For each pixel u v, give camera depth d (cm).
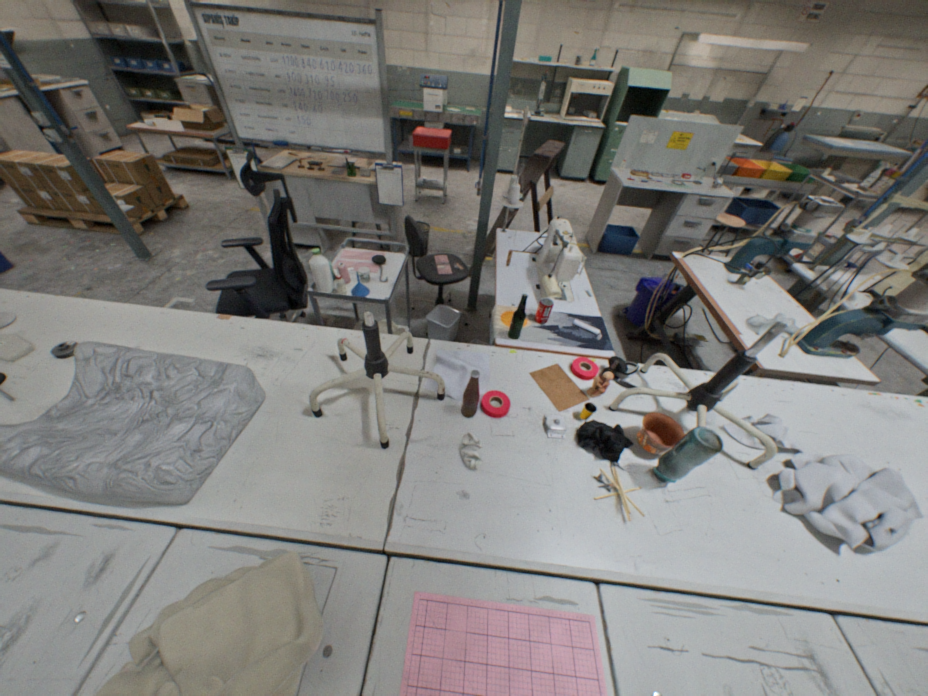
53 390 113.9
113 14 502.8
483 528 92.2
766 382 140.0
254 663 62.0
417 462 104.5
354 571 82.1
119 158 324.1
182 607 71.7
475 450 107.1
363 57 217.3
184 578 78.9
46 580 76.9
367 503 94.8
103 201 267.6
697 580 86.8
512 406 122.3
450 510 94.9
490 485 100.9
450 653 72.5
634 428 119.0
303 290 203.6
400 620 76.1
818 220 179.1
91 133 457.0
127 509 89.0
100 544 82.5
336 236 361.8
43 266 288.6
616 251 374.1
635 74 450.0
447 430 113.3
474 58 497.7
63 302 145.4
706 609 81.5
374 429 111.7
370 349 103.2
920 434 125.9
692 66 476.1
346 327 259.7
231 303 191.6
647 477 106.1
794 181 385.7
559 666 72.2
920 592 88.3
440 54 498.3
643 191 361.8
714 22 446.5
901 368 270.0
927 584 89.8
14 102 379.3
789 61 466.2
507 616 77.6
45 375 118.0
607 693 70.0
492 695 68.4
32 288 267.2
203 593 73.1
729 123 523.2
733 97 500.2
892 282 191.2
